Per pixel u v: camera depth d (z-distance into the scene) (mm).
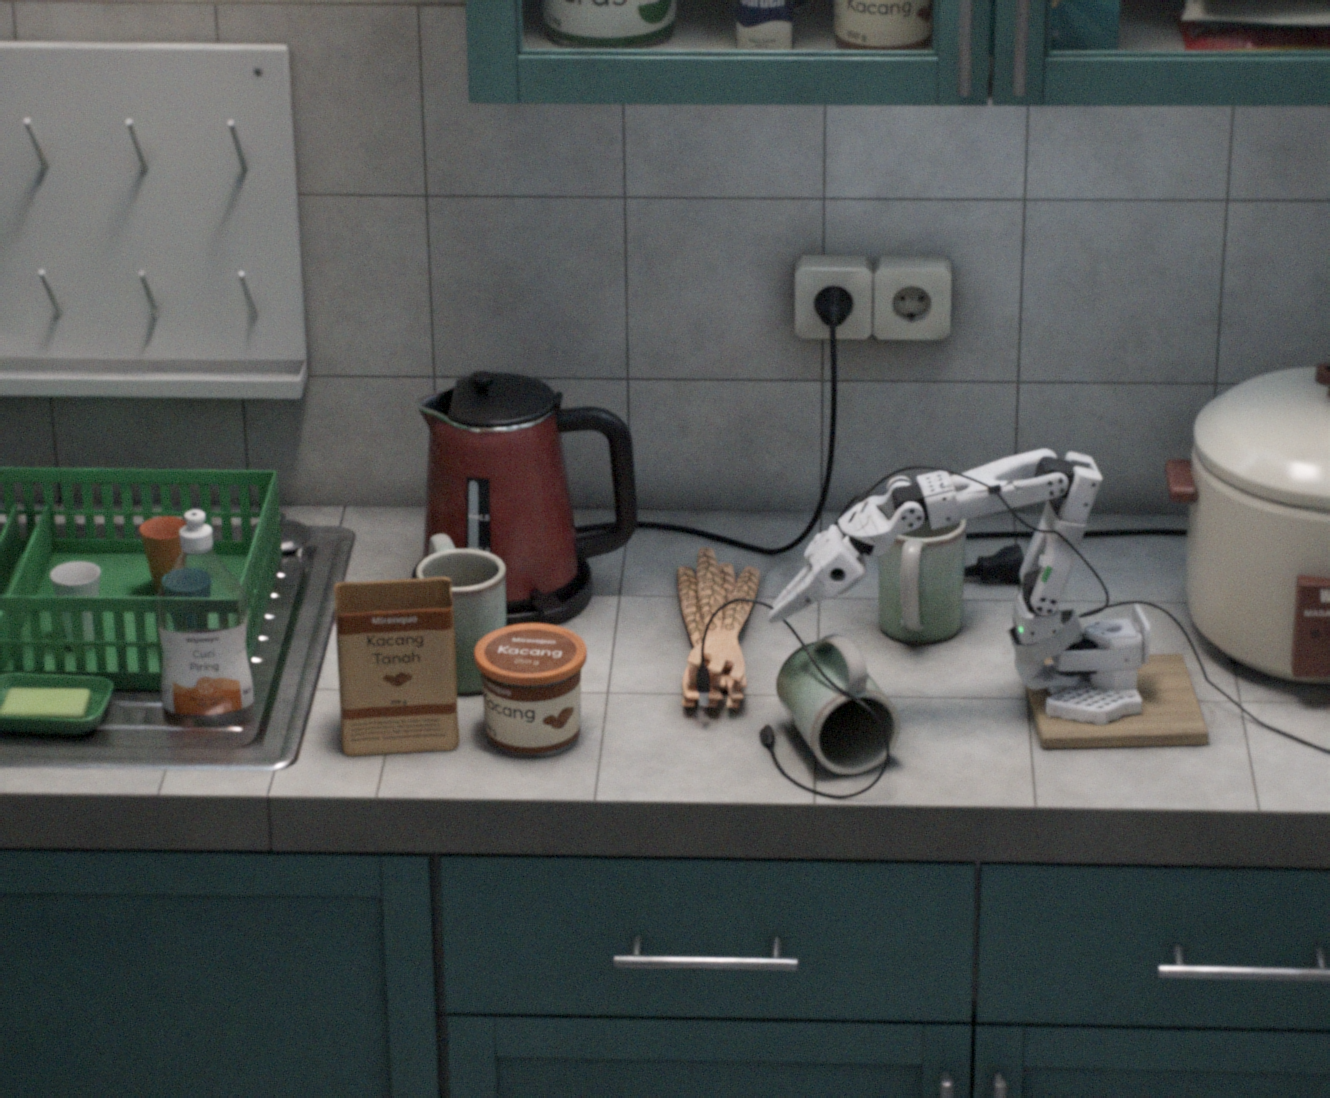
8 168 3916
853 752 3602
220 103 3873
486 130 3885
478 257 3949
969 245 3917
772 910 3593
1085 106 3844
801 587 3561
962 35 3431
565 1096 3710
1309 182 3870
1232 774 3575
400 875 3595
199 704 3657
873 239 3919
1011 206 3896
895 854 3557
